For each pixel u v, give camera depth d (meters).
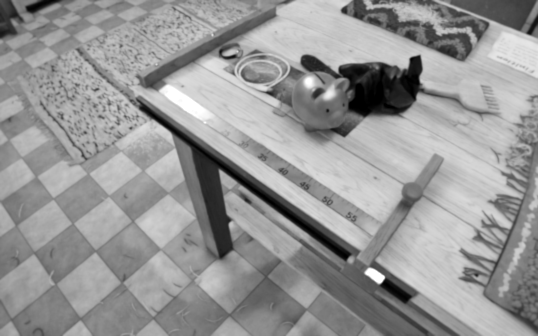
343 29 0.979
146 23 2.577
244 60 0.867
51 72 2.183
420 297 0.513
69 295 1.268
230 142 0.691
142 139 1.800
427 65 0.876
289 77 0.824
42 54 2.344
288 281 1.334
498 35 1.001
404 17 1.003
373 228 0.571
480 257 0.538
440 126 0.730
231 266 1.369
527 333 0.460
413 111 0.759
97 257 1.375
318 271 1.141
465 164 0.663
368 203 0.604
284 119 0.734
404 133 0.714
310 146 0.687
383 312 1.053
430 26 0.973
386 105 0.741
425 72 0.855
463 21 1.007
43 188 1.590
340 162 0.662
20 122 1.886
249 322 1.232
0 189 1.581
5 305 1.229
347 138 0.701
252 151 0.675
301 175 0.639
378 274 0.520
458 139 0.707
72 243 1.411
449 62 0.890
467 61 0.898
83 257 1.373
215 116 0.736
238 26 0.923
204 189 1.037
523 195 0.616
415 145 0.693
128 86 2.072
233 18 2.610
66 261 1.358
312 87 0.619
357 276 0.541
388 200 0.608
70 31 2.548
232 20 2.590
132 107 1.948
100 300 1.262
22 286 1.280
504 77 0.858
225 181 1.635
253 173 0.643
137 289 1.297
